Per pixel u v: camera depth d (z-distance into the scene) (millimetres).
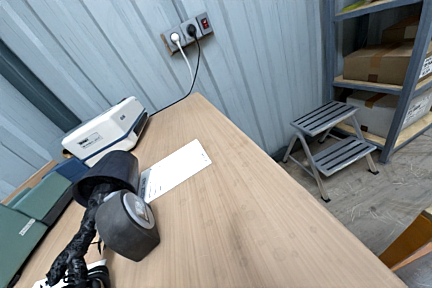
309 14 794
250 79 870
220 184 192
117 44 622
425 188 684
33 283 184
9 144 450
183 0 612
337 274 88
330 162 807
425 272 491
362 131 992
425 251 463
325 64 961
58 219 303
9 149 441
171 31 612
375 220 688
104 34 596
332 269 90
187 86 792
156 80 736
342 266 89
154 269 139
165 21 631
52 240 249
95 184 203
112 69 674
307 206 128
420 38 485
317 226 113
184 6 624
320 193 909
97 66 639
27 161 480
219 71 800
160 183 248
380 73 712
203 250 135
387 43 775
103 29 584
